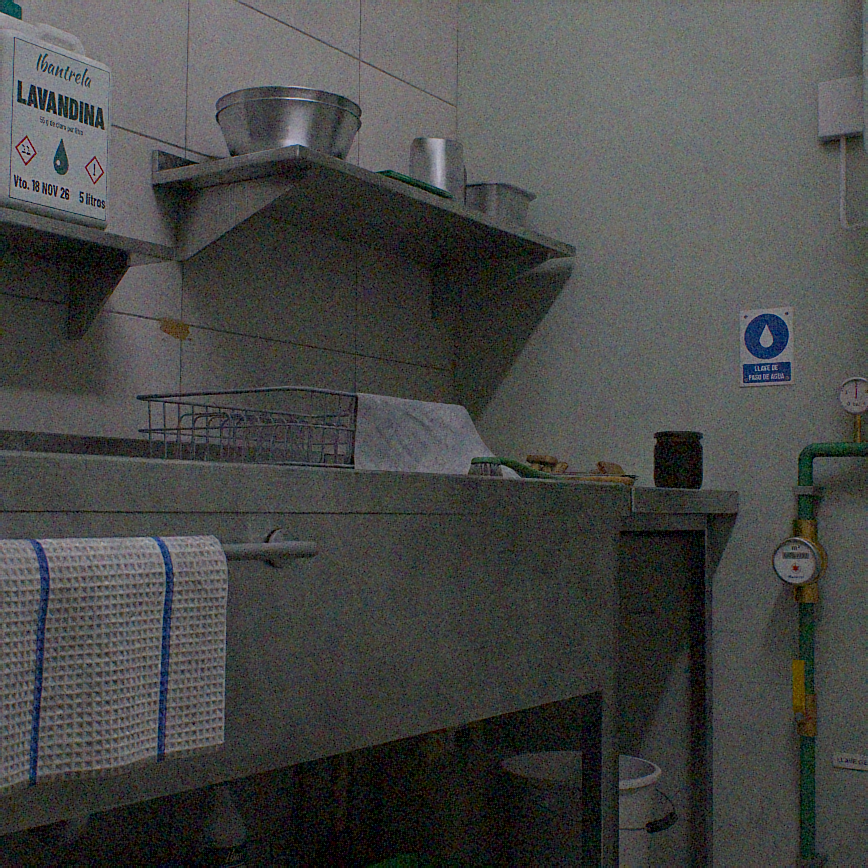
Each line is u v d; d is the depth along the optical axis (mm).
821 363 2257
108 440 1888
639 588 2429
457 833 2241
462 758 2302
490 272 2553
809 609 2186
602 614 1877
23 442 1763
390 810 2313
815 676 2232
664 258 2438
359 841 2387
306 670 1323
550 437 2556
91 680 997
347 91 2416
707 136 2403
